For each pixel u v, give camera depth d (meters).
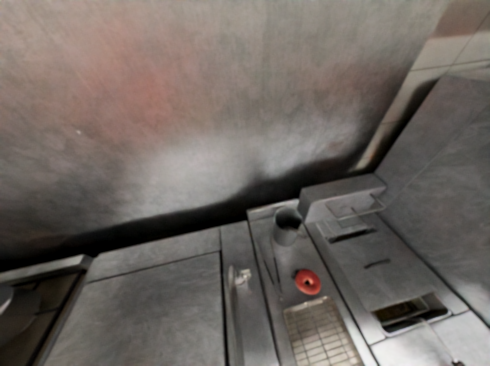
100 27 0.323
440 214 0.542
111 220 0.734
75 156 0.493
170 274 0.650
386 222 0.755
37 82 0.359
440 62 0.541
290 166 0.741
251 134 0.575
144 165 0.569
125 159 0.537
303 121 0.584
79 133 0.449
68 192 0.579
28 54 0.327
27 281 0.678
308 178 0.837
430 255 0.598
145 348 0.494
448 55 0.529
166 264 0.703
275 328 0.510
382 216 0.770
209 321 0.530
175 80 0.412
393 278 0.583
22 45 0.317
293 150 0.674
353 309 0.530
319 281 0.577
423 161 0.559
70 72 0.359
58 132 0.437
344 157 0.780
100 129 0.455
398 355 0.449
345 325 0.484
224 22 0.356
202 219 0.891
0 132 0.409
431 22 0.447
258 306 0.555
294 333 0.496
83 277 0.714
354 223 0.763
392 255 0.641
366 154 0.806
